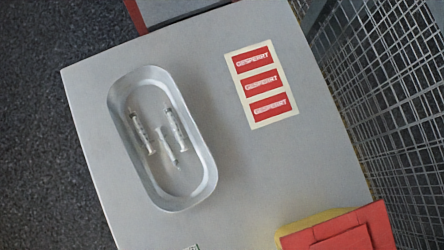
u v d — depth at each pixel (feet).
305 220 1.901
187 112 2.028
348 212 1.521
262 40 2.226
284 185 2.084
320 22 3.157
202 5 4.791
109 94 2.040
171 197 2.053
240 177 2.089
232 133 2.130
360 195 2.077
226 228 2.041
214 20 2.244
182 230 2.036
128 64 2.192
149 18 4.753
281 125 2.141
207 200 2.066
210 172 2.057
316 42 3.631
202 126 2.135
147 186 1.986
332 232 1.494
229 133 2.130
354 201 2.071
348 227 1.498
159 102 2.145
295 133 2.134
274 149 2.118
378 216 1.506
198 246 2.020
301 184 2.086
